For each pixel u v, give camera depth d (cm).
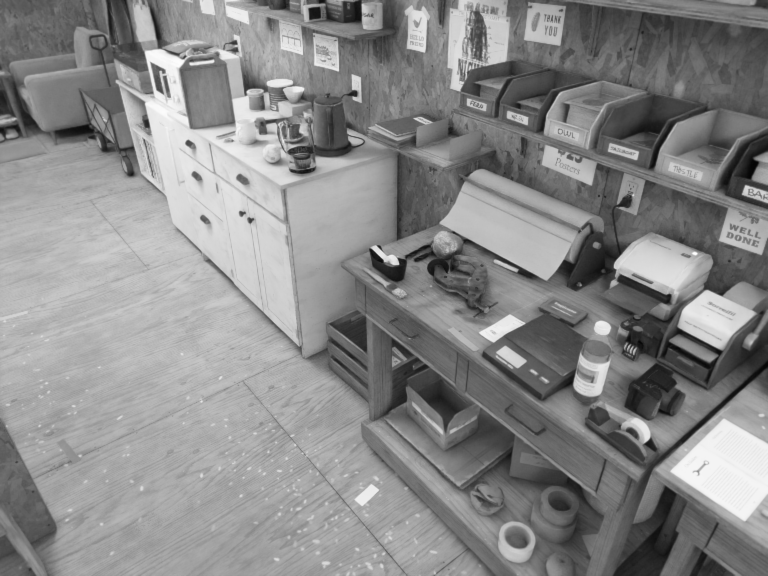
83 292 326.8
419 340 170.5
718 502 107.0
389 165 258.1
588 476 133.1
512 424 149.0
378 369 211.2
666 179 137.6
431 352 167.6
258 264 278.0
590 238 168.3
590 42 167.0
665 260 157.8
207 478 221.5
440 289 172.8
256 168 240.7
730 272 159.6
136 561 193.9
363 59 255.3
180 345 287.5
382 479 220.5
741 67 140.3
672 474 112.3
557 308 161.8
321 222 248.4
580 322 159.0
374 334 201.2
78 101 513.6
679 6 122.4
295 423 244.3
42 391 261.3
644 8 128.0
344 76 271.0
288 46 300.4
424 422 211.1
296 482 219.7
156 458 229.6
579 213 170.9
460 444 208.7
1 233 385.3
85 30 526.0
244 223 274.4
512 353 143.8
